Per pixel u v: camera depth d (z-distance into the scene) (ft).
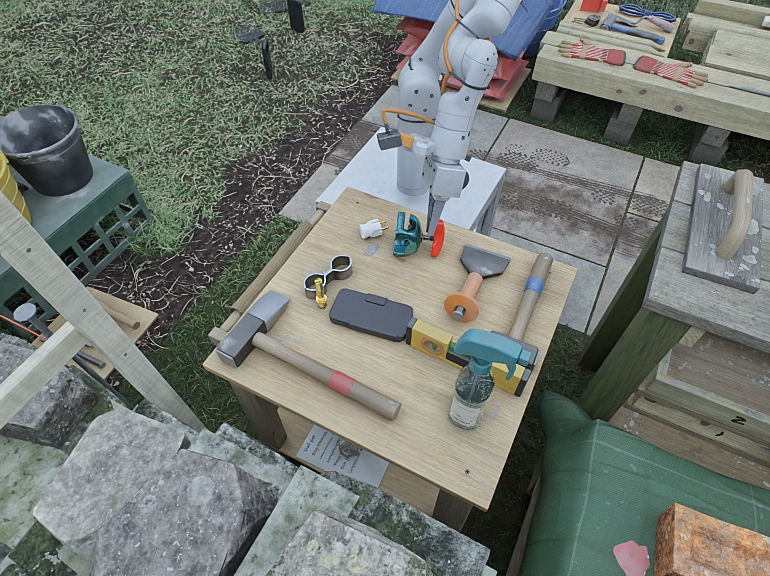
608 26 7.488
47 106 5.278
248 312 3.254
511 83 7.683
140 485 2.394
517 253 3.717
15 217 2.066
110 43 8.652
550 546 2.983
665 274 2.850
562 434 3.574
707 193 3.147
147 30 8.907
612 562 2.849
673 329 2.859
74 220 5.253
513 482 4.452
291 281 3.567
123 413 2.600
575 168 6.831
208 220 6.289
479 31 3.094
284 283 3.556
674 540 2.675
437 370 3.163
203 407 4.842
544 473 3.463
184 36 8.771
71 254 5.953
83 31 8.865
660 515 2.924
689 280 2.825
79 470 2.424
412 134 3.361
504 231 6.184
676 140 7.182
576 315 5.462
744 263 2.828
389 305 3.369
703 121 6.424
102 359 5.104
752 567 2.641
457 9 3.085
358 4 9.373
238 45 8.606
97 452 2.477
